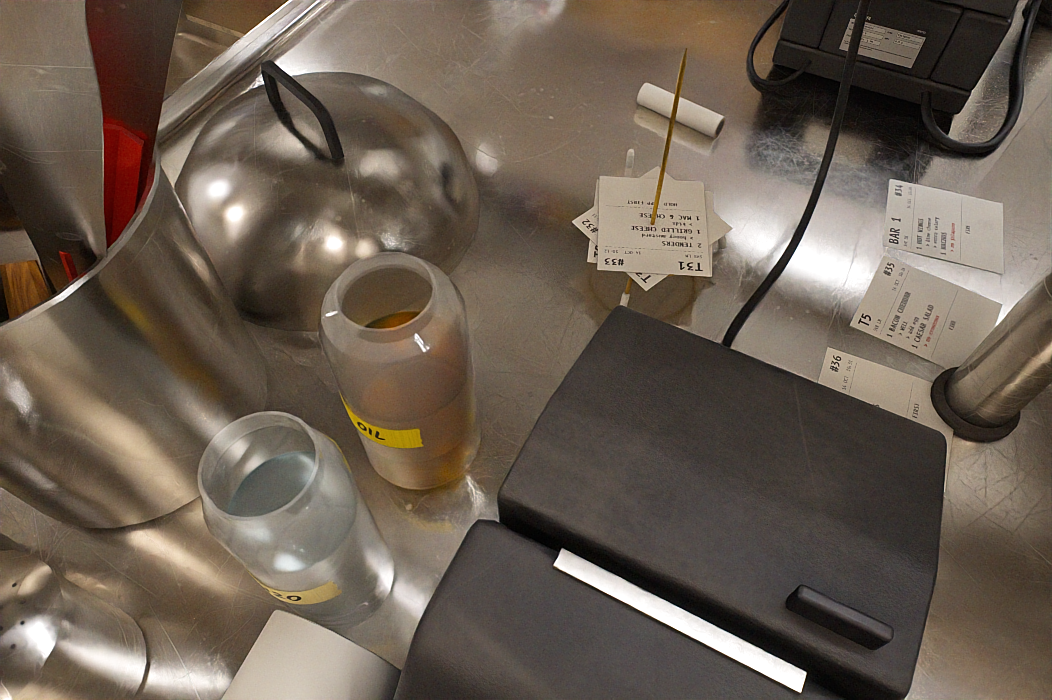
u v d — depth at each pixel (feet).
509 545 0.890
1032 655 1.257
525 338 1.640
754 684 0.802
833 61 2.080
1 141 0.663
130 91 0.955
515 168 1.955
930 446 1.007
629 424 0.973
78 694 1.084
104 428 1.134
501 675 0.827
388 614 1.302
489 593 0.866
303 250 1.545
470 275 1.745
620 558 0.887
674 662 0.817
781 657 0.872
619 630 0.837
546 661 0.827
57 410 1.054
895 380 1.569
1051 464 1.458
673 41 2.278
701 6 2.387
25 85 0.550
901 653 0.812
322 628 1.064
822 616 0.801
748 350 1.618
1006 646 1.265
